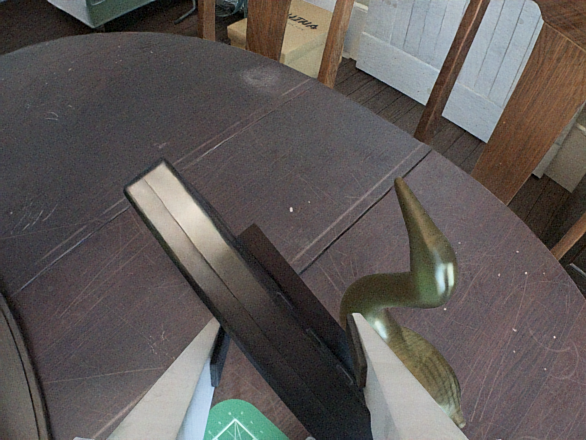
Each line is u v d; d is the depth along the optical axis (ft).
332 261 1.592
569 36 1.811
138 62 2.265
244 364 1.355
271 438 1.219
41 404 1.176
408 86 6.045
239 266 0.372
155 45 2.371
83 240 1.586
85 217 1.644
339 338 0.580
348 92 6.175
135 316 1.424
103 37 2.434
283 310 0.367
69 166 1.797
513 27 4.421
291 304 0.557
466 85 5.419
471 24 2.182
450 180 1.860
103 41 2.405
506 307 1.514
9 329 1.303
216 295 0.367
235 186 1.772
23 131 1.925
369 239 1.656
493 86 5.134
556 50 1.907
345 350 0.577
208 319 1.437
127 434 0.246
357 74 6.458
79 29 7.129
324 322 0.584
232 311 0.365
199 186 1.763
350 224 1.693
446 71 2.428
